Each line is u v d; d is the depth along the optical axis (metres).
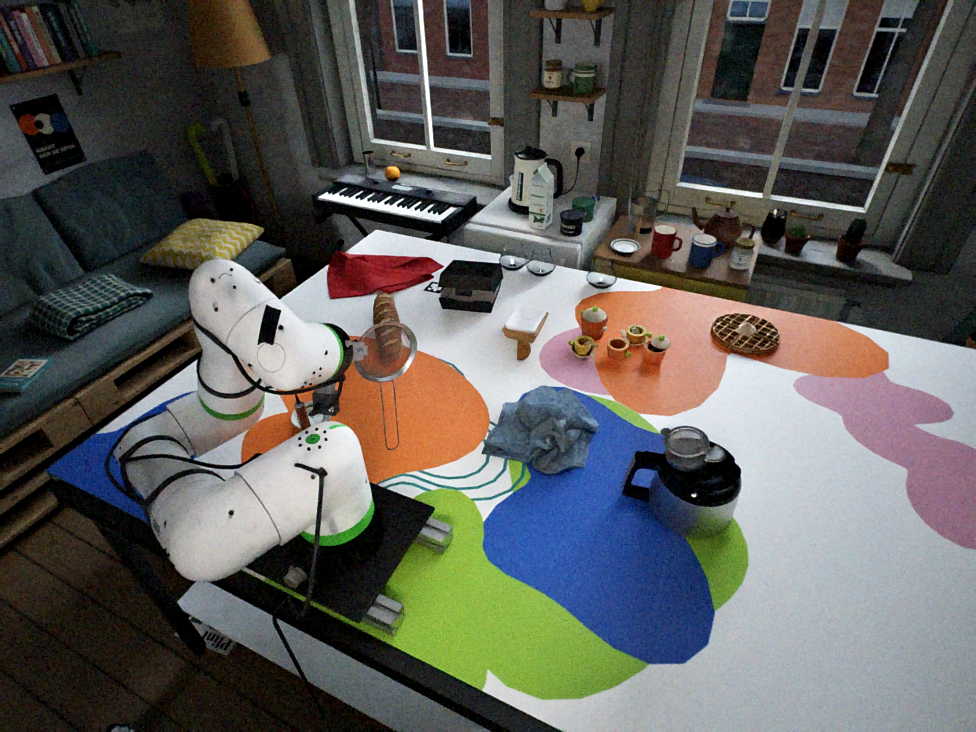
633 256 2.098
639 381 1.433
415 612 0.980
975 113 1.772
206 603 1.695
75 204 2.631
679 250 2.124
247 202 3.429
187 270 2.743
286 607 0.997
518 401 1.380
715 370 1.458
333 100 2.890
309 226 3.438
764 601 0.977
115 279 2.515
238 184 3.332
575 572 1.029
